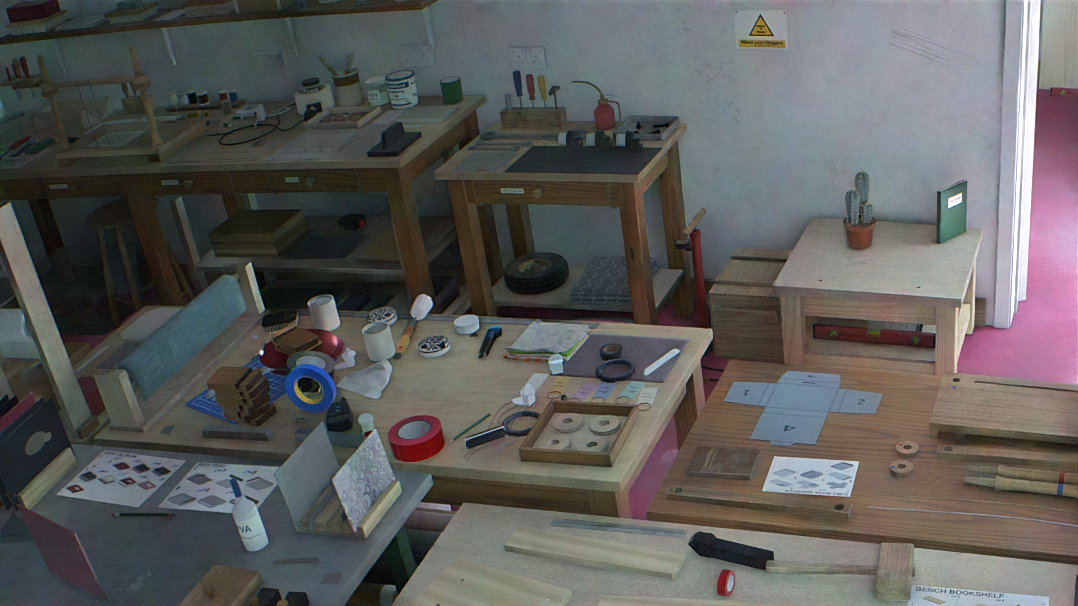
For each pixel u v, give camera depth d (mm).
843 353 4563
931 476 2934
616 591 2623
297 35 4639
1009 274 4881
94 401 3006
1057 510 2837
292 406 3033
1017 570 2677
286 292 5174
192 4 4387
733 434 3068
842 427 3090
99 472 2773
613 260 4911
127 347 3310
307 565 2498
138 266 5471
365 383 3070
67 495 2703
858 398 3187
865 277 4433
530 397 3003
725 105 4621
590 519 2811
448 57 4633
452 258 5233
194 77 4811
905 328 4701
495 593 2589
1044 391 3136
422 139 4348
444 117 4491
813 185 4784
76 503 2679
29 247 5348
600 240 5077
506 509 2841
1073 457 2960
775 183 4802
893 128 4584
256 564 2501
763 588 2631
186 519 2624
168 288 4739
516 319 3346
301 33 4631
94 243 5441
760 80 4537
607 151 4435
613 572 2670
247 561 2509
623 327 3300
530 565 2688
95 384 3026
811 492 2885
